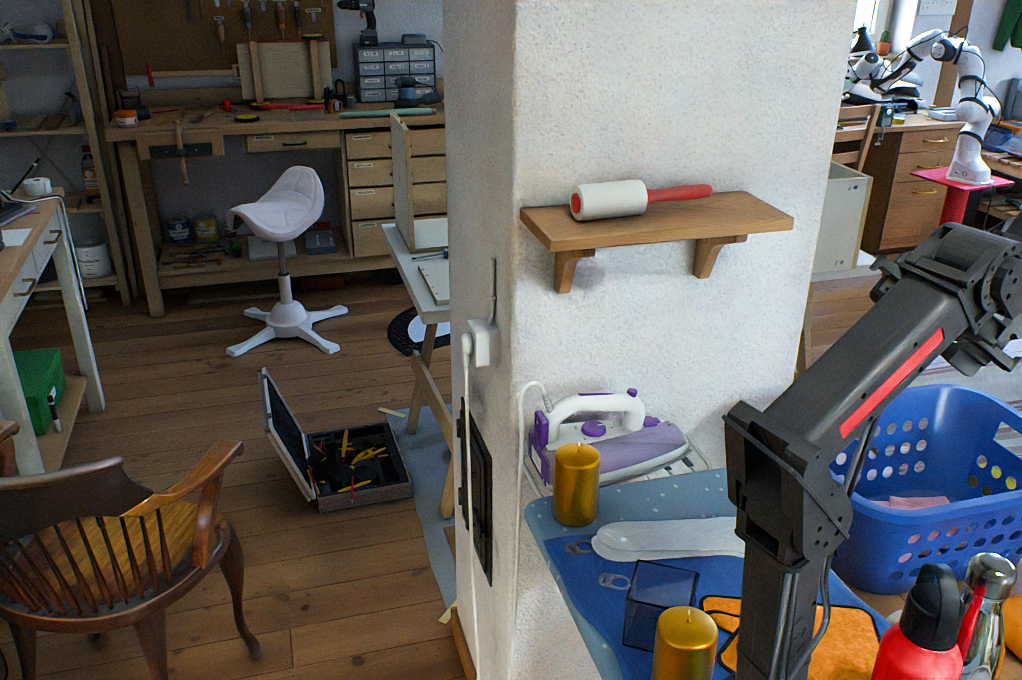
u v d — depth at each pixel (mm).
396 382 3566
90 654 2253
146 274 4022
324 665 2225
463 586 2152
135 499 1630
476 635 1780
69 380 3230
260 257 4189
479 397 1713
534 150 1291
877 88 4556
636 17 1247
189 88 4185
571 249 1209
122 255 4458
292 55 4100
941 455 1621
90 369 3259
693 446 1522
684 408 1578
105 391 3482
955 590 784
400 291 4422
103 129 4137
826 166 1441
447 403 3417
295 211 3694
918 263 725
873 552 1336
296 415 3328
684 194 1293
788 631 696
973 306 717
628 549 1249
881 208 4812
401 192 2760
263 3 4115
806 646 792
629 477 1432
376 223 4201
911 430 1602
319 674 2199
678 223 1259
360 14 4163
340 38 4298
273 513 2785
